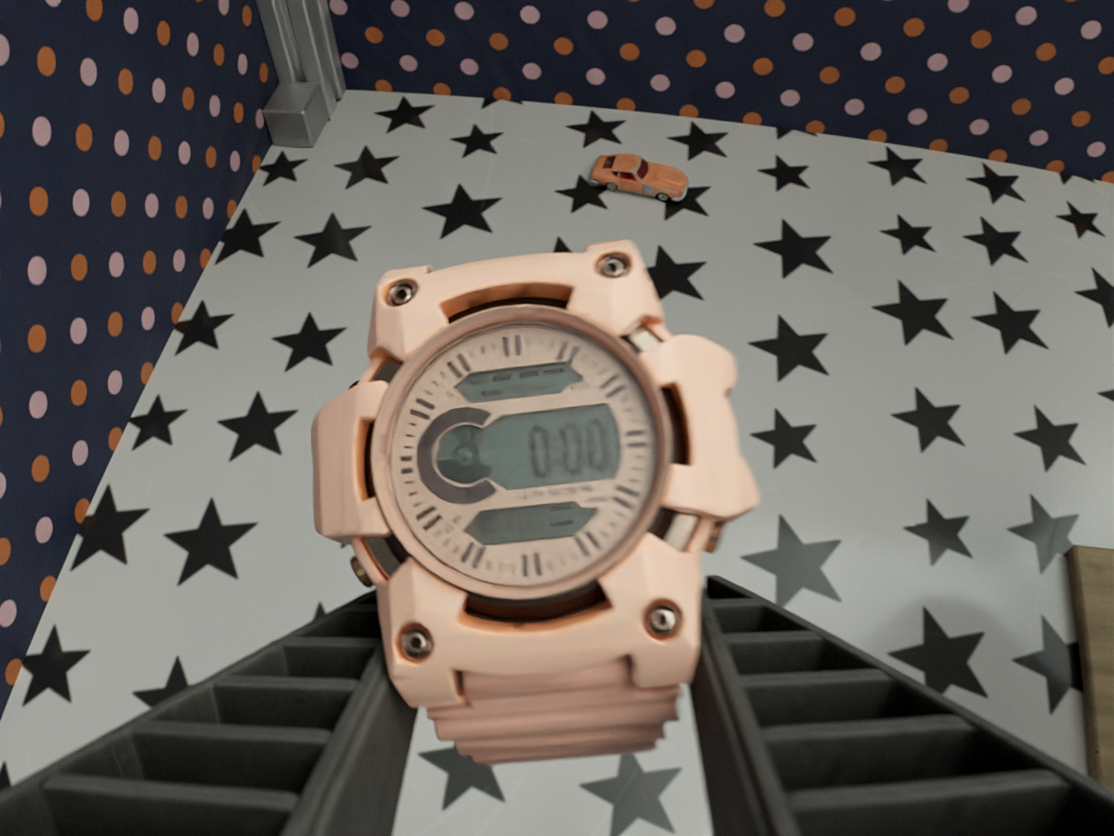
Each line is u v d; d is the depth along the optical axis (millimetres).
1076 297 552
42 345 418
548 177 621
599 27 603
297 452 496
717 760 89
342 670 105
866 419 500
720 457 97
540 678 99
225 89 565
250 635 435
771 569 450
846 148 637
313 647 104
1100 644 408
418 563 95
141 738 83
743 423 501
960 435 493
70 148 414
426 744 404
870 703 91
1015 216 596
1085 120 578
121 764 81
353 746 82
